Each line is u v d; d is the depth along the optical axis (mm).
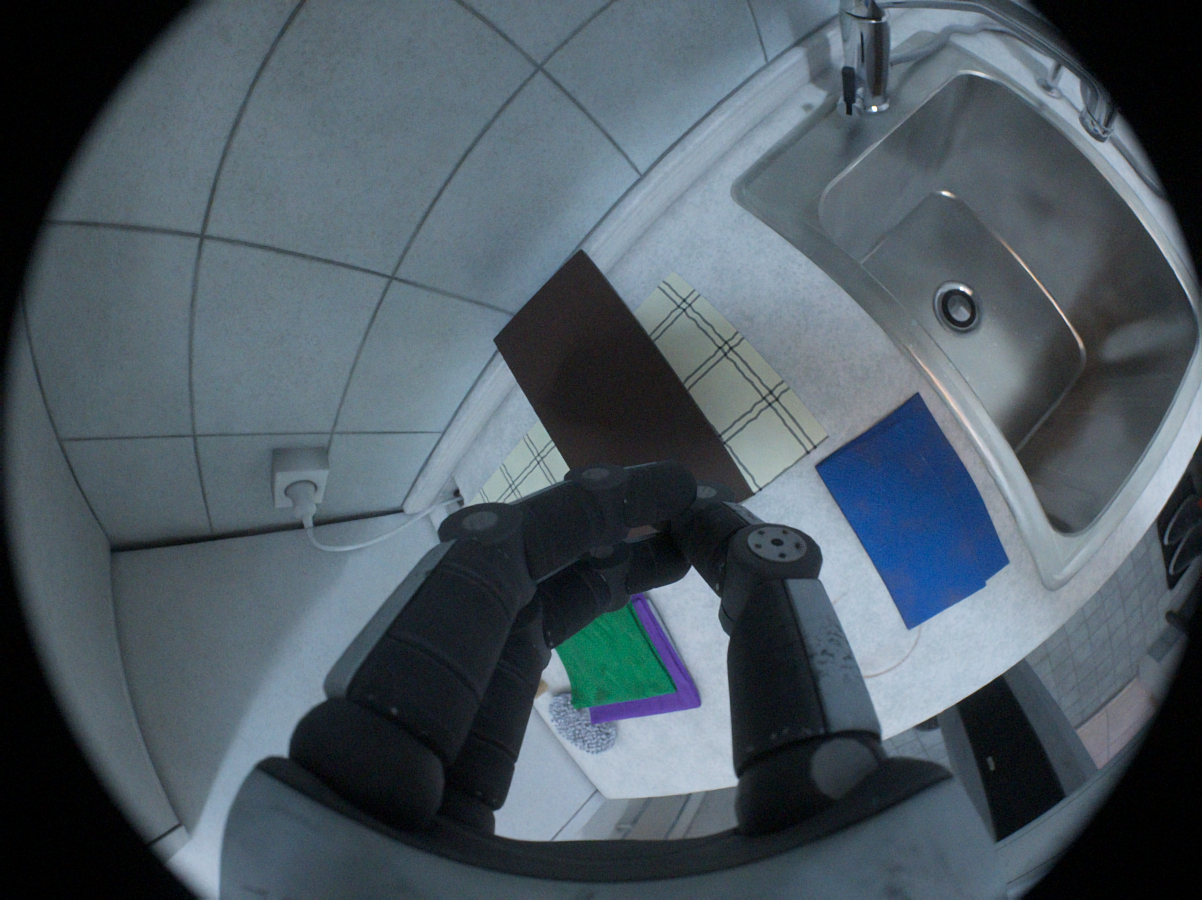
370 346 277
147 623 141
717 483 133
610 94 197
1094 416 162
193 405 172
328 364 258
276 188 123
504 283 319
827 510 262
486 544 76
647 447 313
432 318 300
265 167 107
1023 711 269
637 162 272
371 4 65
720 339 306
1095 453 143
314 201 148
